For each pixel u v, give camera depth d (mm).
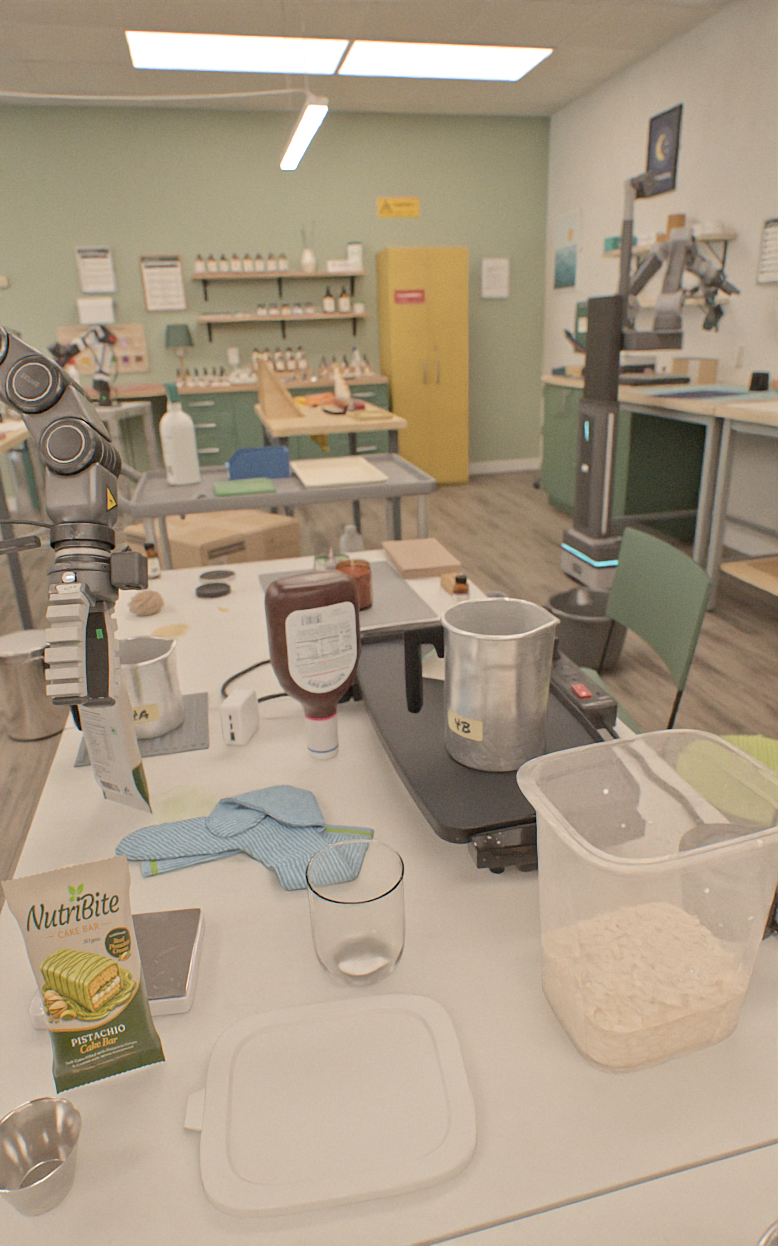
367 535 4927
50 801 906
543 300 6420
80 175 5369
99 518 566
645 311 4987
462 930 691
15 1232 467
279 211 5735
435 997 622
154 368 5914
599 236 5437
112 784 864
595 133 5324
